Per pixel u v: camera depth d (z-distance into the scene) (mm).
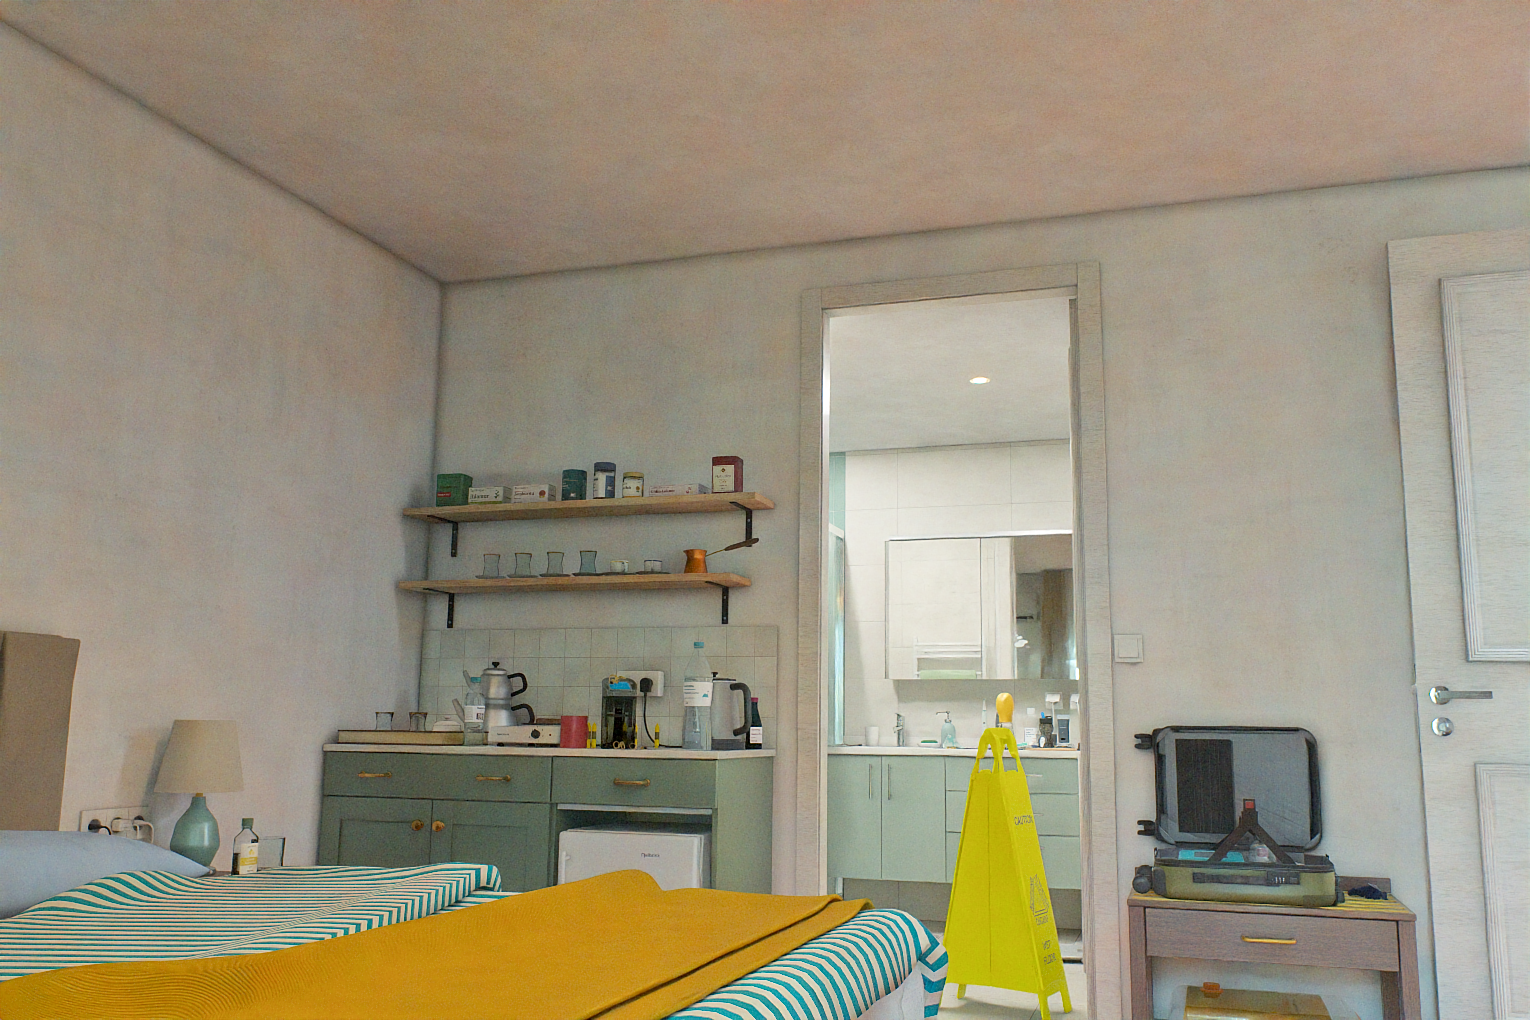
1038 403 5885
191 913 2084
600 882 2314
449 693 4568
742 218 4196
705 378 4459
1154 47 3116
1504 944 3336
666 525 4418
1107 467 3977
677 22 3033
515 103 3439
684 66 3234
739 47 3141
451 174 3889
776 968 1747
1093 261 4079
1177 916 3311
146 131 3487
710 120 3521
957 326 4777
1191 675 3804
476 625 4590
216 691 3656
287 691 3942
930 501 6771
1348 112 3428
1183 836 3646
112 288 3355
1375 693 3642
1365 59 3158
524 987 1591
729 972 1667
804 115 3485
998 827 4385
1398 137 3568
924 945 2247
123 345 3383
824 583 4238
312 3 2973
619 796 3745
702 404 4447
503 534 4614
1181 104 3396
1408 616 3646
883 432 6500
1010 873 4333
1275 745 3611
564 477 4391
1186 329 3967
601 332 4618
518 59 3211
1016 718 6455
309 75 3304
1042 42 3100
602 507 4313
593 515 4479
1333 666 3687
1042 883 4447
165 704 3474
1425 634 3511
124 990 1248
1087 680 3896
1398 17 2972
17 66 3105
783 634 4223
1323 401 3808
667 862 3662
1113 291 4057
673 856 3659
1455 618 3494
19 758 2936
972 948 4369
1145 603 3878
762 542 4297
